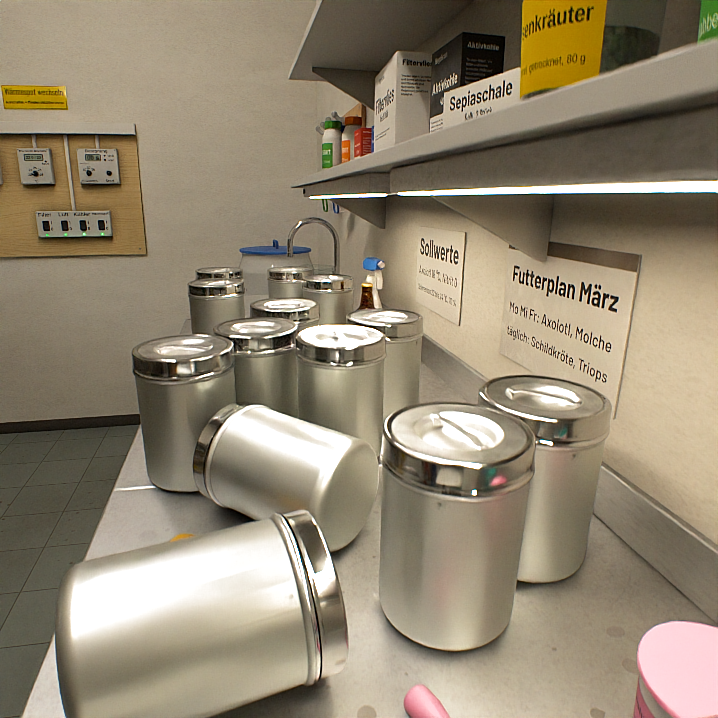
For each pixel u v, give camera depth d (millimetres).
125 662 319
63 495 2298
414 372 880
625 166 241
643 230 566
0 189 2530
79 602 332
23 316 2741
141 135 2622
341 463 541
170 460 672
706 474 501
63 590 342
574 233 688
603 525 635
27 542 1970
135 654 322
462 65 645
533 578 524
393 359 849
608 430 505
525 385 569
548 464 486
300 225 2029
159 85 2575
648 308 566
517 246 732
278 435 583
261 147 2768
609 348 626
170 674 327
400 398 874
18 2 2336
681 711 309
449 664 439
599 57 358
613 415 626
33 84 2449
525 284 808
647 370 573
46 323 2778
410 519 422
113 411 2997
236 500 589
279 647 355
